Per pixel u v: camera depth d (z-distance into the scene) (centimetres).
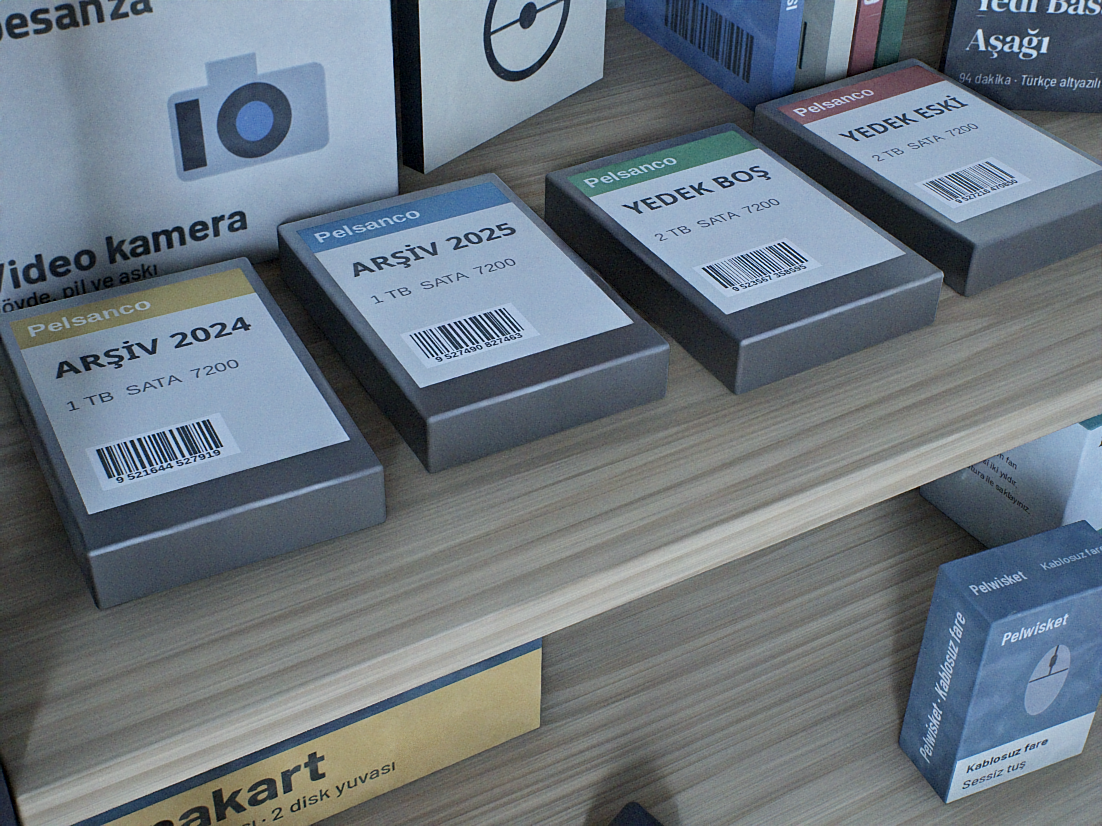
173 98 62.6
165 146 63.6
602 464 58.9
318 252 64.9
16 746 48.0
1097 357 64.8
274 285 67.7
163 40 61.1
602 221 67.4
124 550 51.4
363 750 90.8
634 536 55.8
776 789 95.0
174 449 54.9
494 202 68.3
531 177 75.3
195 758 49.2
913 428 60.9
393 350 59.7
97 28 59.5
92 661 50.7
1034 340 65.7
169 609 52.6
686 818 93.2
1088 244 70.9
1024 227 67.7
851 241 66.4
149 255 65.9
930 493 115.1
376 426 60.3
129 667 50.5
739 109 81.1
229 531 53.0
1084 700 93.9
